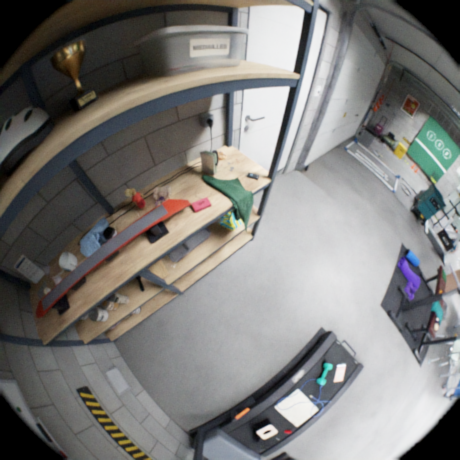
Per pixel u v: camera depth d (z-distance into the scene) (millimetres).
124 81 384
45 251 575
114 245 608
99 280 622
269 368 1144
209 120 778
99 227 748
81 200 630
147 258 691
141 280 1029
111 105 220
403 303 1283
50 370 321
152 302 1292
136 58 348
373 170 2510
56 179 455
